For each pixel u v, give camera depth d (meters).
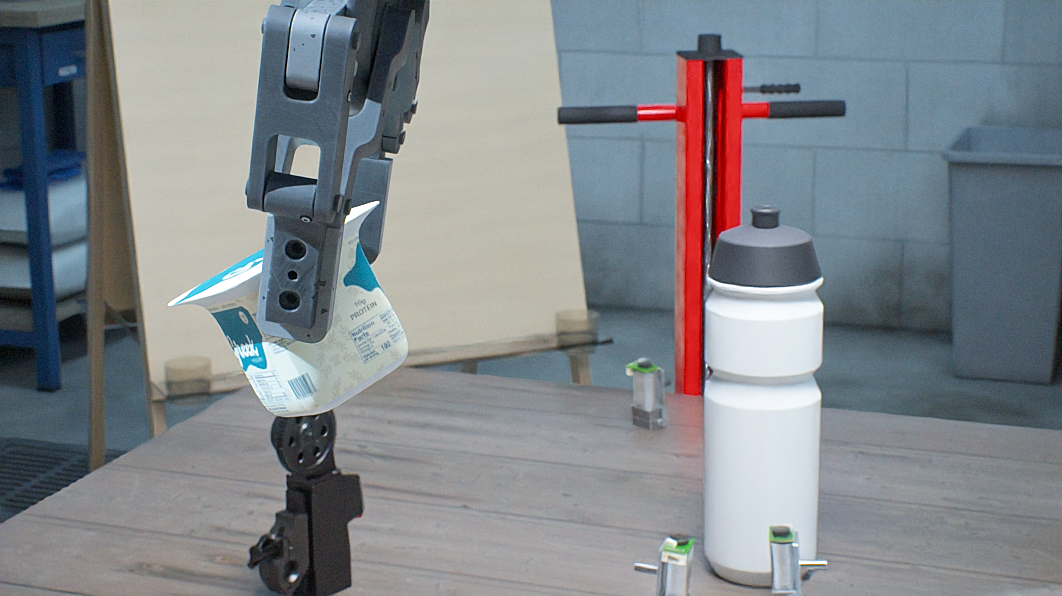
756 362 1.195
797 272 1.189
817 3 4.727
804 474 1.219
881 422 1.568
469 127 3.148
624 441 1.531
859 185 4.781
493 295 3.143
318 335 0.574
